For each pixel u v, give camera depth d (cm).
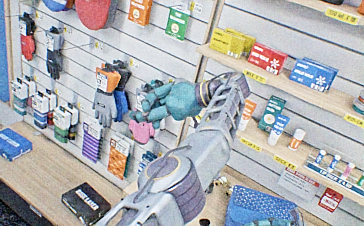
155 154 179.2
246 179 152.0
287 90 108.4
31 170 204.2
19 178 196.7
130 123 164.4
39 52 205.0
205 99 96.6
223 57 118.6
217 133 67.5
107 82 157.0
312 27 114.5
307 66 109.7
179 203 56.4
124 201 55.4
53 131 227.3
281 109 124.9
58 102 212.3
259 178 148.0
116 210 54.2
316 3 91.4
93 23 154.7
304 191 137.5
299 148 126.4
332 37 112.1
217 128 69.5
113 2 151.0
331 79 111.6
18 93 212.7
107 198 198.8
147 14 146.2
